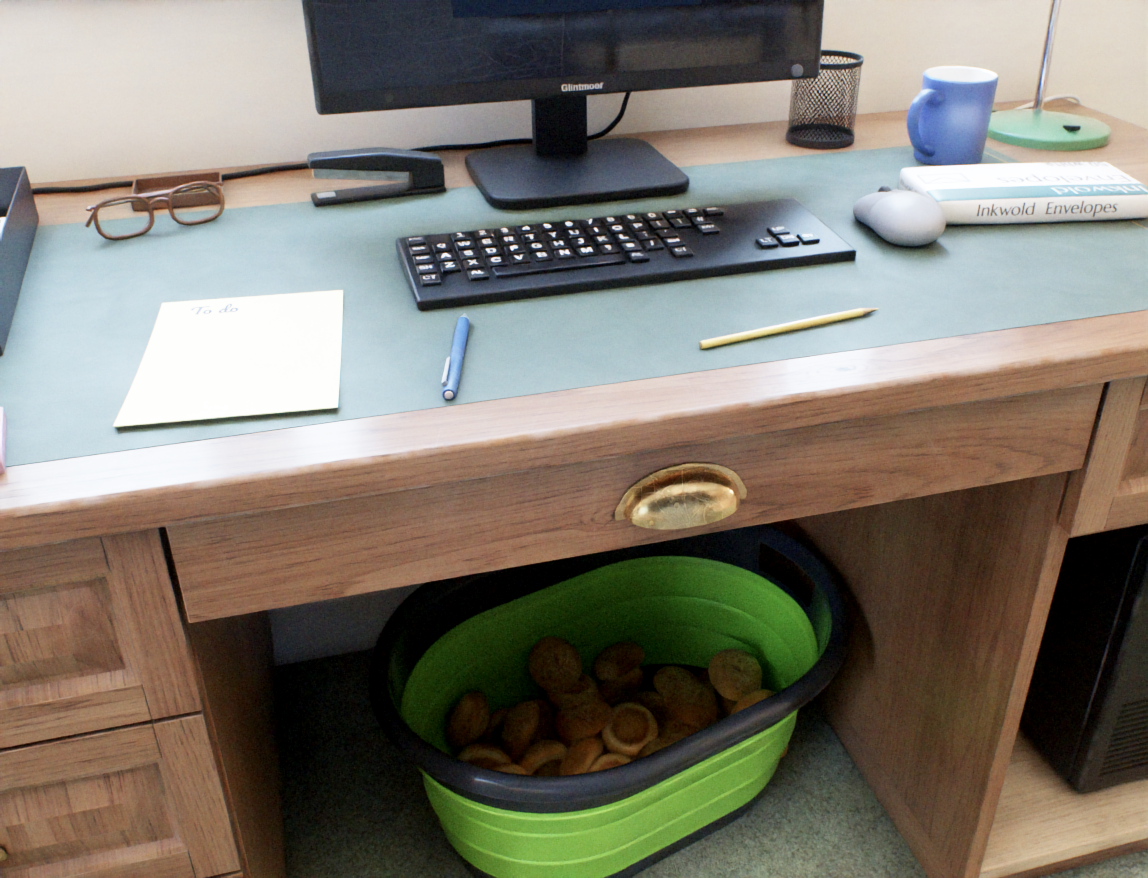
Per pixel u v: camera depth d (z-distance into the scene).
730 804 1.342
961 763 1.182
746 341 0.853
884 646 1.314
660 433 0.761
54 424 0.750
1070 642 1.263
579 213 1.115
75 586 0.728
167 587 0.738
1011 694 1.075
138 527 0.688
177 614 0.751
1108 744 1.258
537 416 0.754
